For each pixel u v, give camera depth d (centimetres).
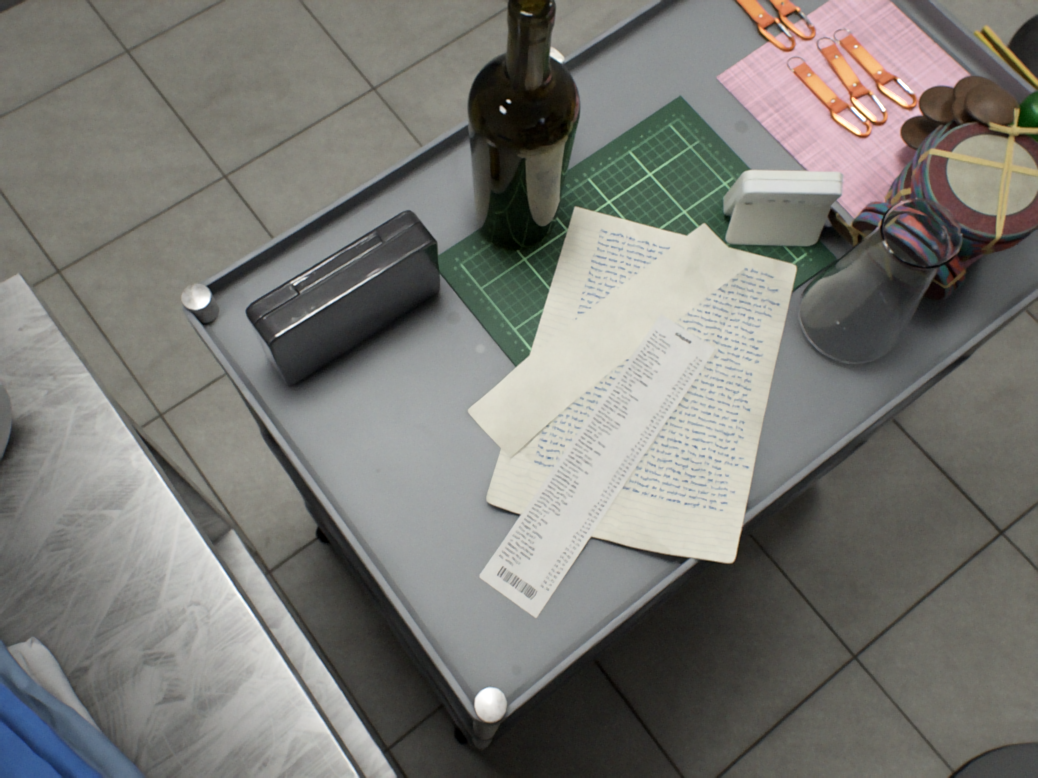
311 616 167.3
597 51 104.5
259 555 170.5
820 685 166.8
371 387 91.5
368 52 206.4
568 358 92.7
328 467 88.7
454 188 99.0
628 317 94.4
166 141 197.3
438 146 98.7
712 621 169.5
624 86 103.8
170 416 178.3
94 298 185.4
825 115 103.2
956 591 172.9
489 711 79.4
